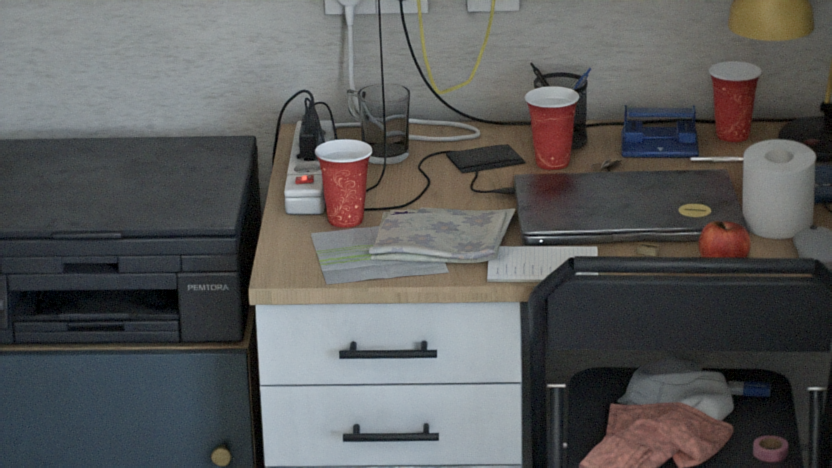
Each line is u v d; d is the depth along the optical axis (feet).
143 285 10.887
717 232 10.229
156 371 10.993
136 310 10.984
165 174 11.344
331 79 11.955
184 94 11.998
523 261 10.397
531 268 10.329
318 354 10.397
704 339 10.289
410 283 10.243
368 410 10.512
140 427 11.121
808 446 10.521
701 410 10.928
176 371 10.992
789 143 10.660
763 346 10.307
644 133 11.677
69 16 11.828
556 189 10.975
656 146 11.548
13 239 10.817
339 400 10.492
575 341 10.346
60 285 10.892
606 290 10.060
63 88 11.992
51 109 12.042
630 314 10.179
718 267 9.862
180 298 10.914
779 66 11.894
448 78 11.945
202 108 12.030
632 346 10.353
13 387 11.040
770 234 10.592
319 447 10.595
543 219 10.662
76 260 10.837
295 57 11.907
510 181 11.263
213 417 11.092
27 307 11.060
